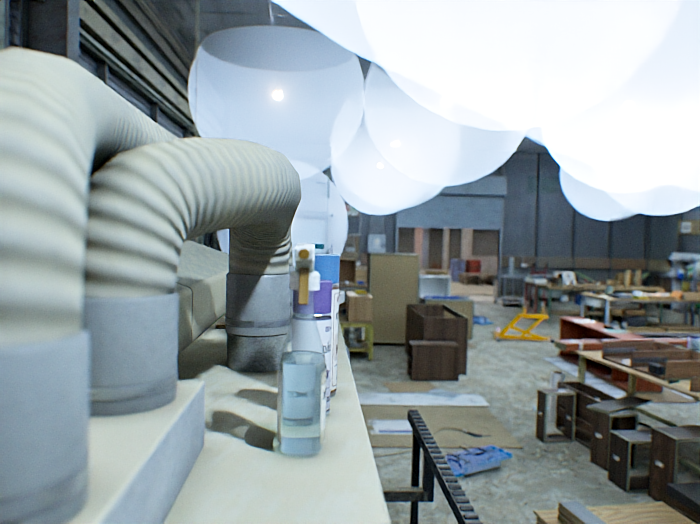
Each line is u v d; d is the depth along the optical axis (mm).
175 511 571
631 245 17663
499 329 11064
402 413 6059
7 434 337
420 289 11784
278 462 700
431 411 6151
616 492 4292
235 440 770
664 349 5537
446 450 5068
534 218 17476
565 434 5457
